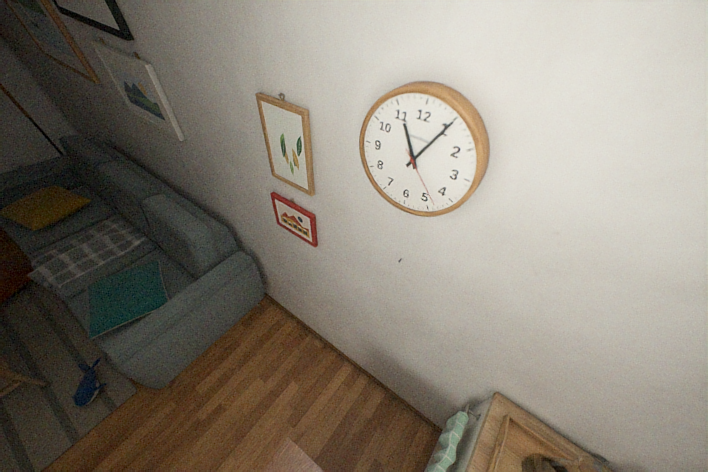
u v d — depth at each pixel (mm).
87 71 1623
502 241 656
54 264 1829
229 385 1787
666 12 349
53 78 2256
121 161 2094
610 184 470
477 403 1181
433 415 1568
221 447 1574
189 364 1701
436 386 1327
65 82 2124
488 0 430
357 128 721
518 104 480
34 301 2160
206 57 928
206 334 1677
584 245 550
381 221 877
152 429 1627
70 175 2362
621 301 572
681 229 454
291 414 1686
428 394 1439
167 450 1564
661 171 427
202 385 1784
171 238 1734
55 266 1829
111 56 1324
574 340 696
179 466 1520
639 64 381
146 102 1395
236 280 1674
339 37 606
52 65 2056
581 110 438
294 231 1255
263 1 670
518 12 418
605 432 822
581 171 483
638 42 372
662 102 389
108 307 1534
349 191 886
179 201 1799
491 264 714
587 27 388
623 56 385
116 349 1319
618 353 646
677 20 348
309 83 729
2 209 2063
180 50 994
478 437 949
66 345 1939
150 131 1664
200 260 1607
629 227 490
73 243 1969
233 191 1438
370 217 899
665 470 774
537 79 447
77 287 1748
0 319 2064
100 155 2030
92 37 1373
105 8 1099
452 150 562
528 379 889
